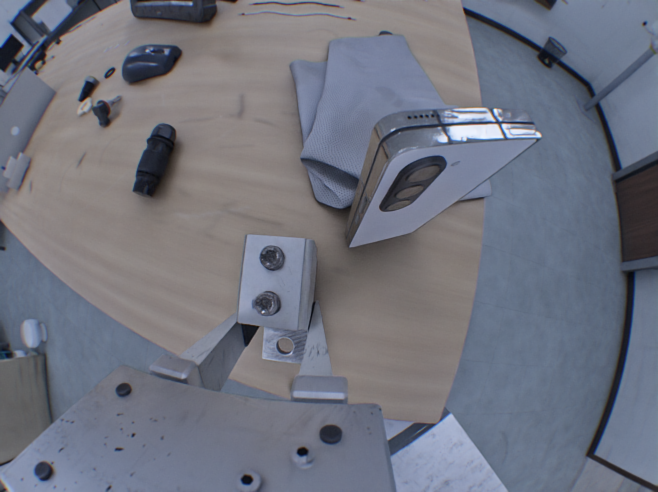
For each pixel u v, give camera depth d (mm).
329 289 204
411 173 69
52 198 226
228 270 207
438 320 198
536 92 1324
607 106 1193
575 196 1147
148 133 238
